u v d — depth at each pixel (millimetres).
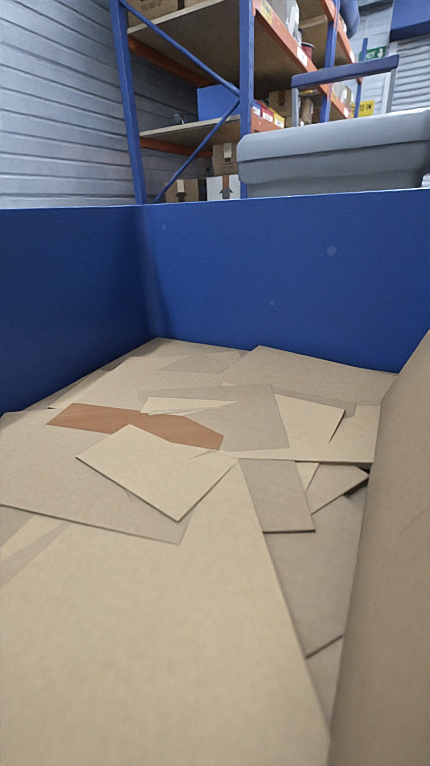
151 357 531
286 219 459
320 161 800
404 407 282
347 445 313
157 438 339
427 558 141
